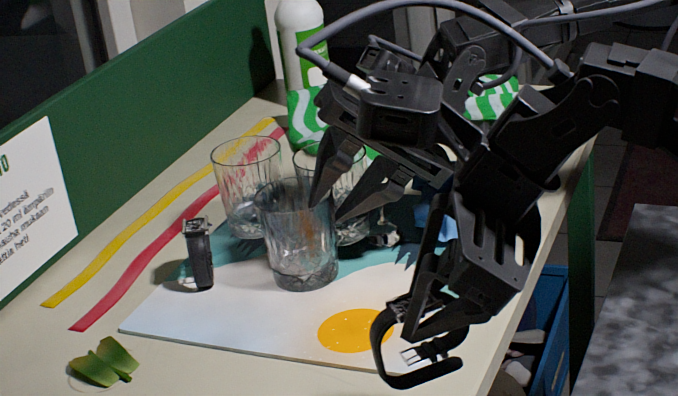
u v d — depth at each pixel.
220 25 1.381
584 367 1.064
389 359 0.840
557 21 0.828
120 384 0.862
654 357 1.059
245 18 1.444
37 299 1.018
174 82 1.285
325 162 0.947
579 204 1.379
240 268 1.015
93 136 1.135
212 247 1.064
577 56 3.965
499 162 0.579
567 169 1.130
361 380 0.826
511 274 0.557
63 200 1.090
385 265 0.983
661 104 0.521
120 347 0.899
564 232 2.704
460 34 0.872
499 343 0.852
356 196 0.970
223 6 1.384
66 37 5.323
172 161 1.294
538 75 3.532
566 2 0.875
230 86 1.419
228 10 1.398
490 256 0.559
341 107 0.885
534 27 0.878
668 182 2.870
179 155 1.309
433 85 0.591
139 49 1.207
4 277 1.005
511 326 0.889
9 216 1.008
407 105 0.565
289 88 1.407
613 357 1.072
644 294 1.174
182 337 0.912
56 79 4.631
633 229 1.318
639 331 1.108
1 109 1.519
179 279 1.011
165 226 1.135
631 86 0.529
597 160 3.079
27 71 4.839
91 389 0.860
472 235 0.565
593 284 1.453
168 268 1.044
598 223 2.721
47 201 1.064
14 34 5.600
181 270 1.027
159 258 1.067
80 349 0.921
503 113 0.577
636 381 1.027
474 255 0.551
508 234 0.588
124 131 1.191
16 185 1.015
